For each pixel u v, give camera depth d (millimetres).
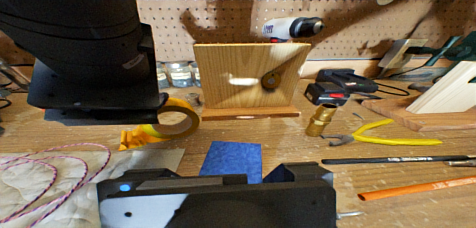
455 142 251
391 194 163
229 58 250
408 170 200
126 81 110
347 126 296
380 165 207
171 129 267
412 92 467
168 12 410
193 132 280
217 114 311
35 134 277
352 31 486
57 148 242
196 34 456
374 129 286
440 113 309
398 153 228
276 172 117
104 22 65
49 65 86
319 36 490
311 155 225
